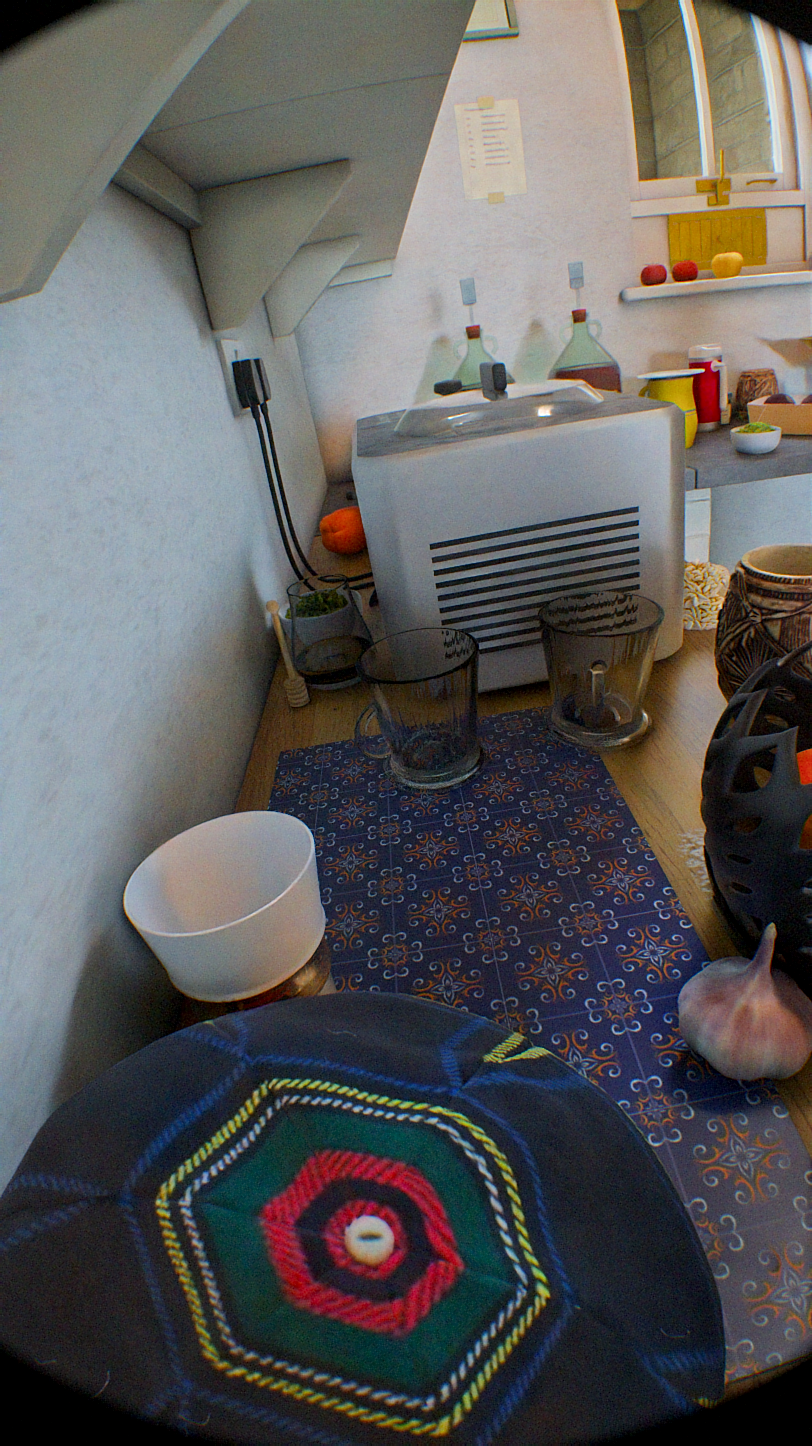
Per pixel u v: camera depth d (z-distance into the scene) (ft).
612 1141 0.696
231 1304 0.416
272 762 1.875
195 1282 0.437
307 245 3.626
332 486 5.622
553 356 5.347
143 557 1.413
